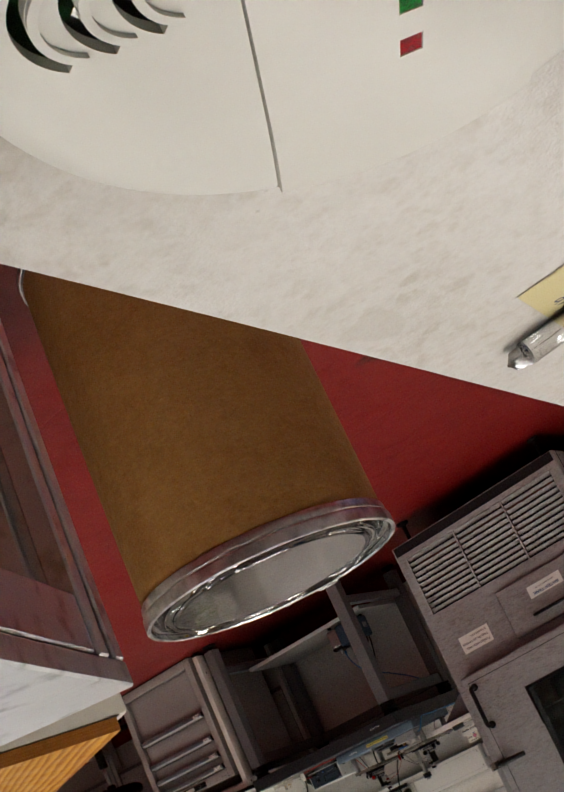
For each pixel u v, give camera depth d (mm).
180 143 126
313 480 1474
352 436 3271
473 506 4335
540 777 3954
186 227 191
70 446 2458
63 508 615
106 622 588
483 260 259
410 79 132
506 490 4258
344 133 137
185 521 1450
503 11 127
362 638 4713
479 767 4935
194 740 5193
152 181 132
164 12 104
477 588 4339
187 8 106
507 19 129
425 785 5090
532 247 265
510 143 213
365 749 4776
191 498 1454
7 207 164
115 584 3600
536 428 4187
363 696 5437
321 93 127
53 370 1701
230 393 1507
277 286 226
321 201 203
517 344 322
